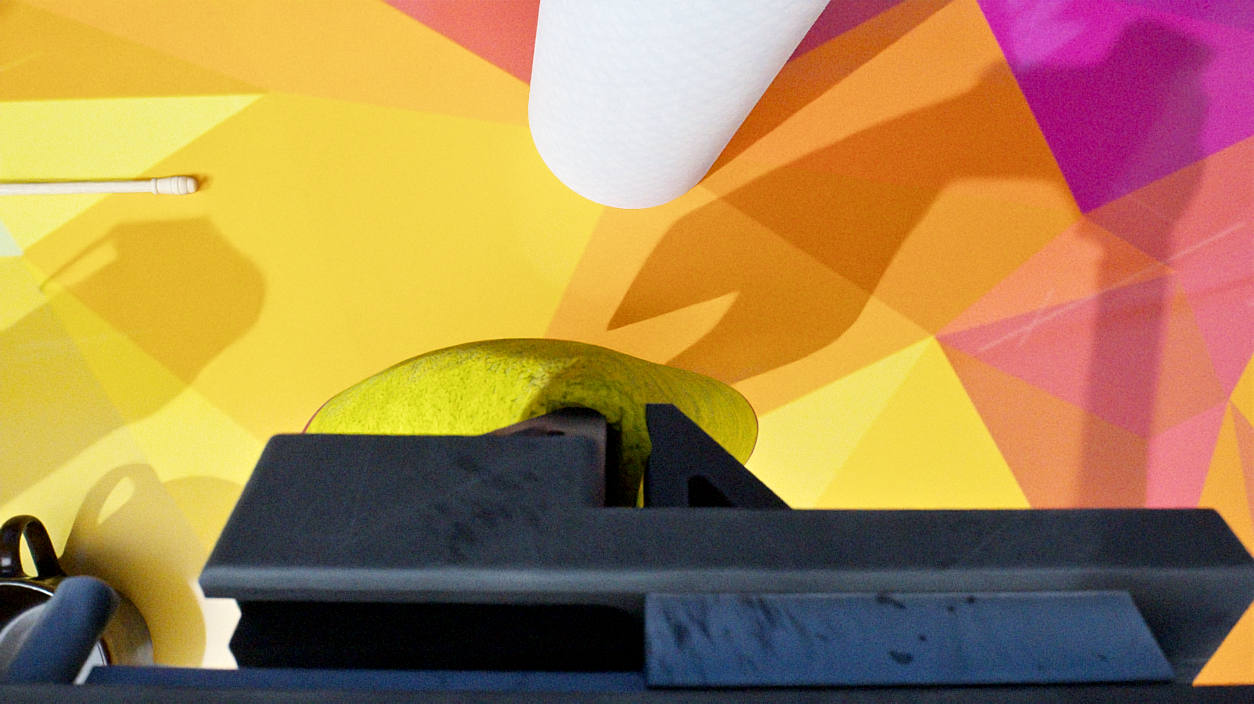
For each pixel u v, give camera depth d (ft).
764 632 0.206
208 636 1.383
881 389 1.682
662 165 1.427
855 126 1.777
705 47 1.035
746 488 0.353
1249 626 1.745
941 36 1.858
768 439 1.621
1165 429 1.789
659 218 1.659
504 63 1.657
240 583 0.211
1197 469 1.787
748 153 1.719
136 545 1.387
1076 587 0.216
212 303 1.477
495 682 0.213
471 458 0.243
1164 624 0.227
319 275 1.520
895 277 1.732
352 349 1.508
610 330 1.601
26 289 1.424
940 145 1.807
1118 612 0.212
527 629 0.234
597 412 0.380
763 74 1.169
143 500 1.401
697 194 1.683
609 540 0.219
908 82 1.820
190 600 1.388
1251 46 2.027
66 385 1.410
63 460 1.389
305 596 0.214
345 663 0.232
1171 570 0.214
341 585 0.212
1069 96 1.894
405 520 0.223
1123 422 1.772
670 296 1.635
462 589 0.213
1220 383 1.836
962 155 1.813
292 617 0.235
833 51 1.799
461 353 0.611
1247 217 1.931
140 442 1.416
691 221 1.670
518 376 0.472
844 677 0.196
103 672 0.211
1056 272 1.806
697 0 0.939
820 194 1.733
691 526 0.223
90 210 1.466
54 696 0.178
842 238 1.725
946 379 1.713
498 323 1.565
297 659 0.231
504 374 0.492
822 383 1.661
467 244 1.580
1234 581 0.216
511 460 0.243
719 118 1.273
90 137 1.487
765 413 1.629
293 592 0.213
